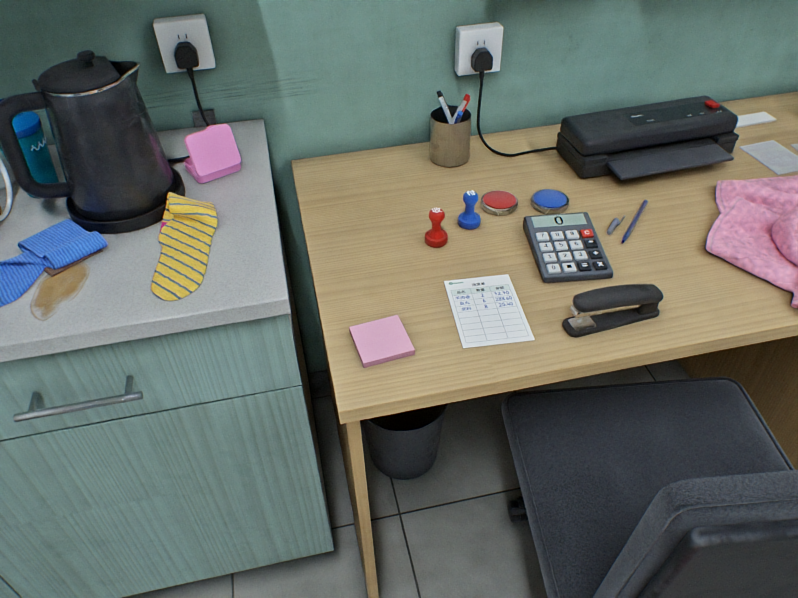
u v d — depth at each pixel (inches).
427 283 40.05
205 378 37.28
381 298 39.14
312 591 55.17
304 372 53.93
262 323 35.41
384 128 52.00
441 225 44.59
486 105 52.60
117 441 39.23
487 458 64.51
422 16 46.73
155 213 38.59
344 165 51.07
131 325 32.55
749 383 61.77
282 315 35.34
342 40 46.64
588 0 48.60
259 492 46.02
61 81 33.97
